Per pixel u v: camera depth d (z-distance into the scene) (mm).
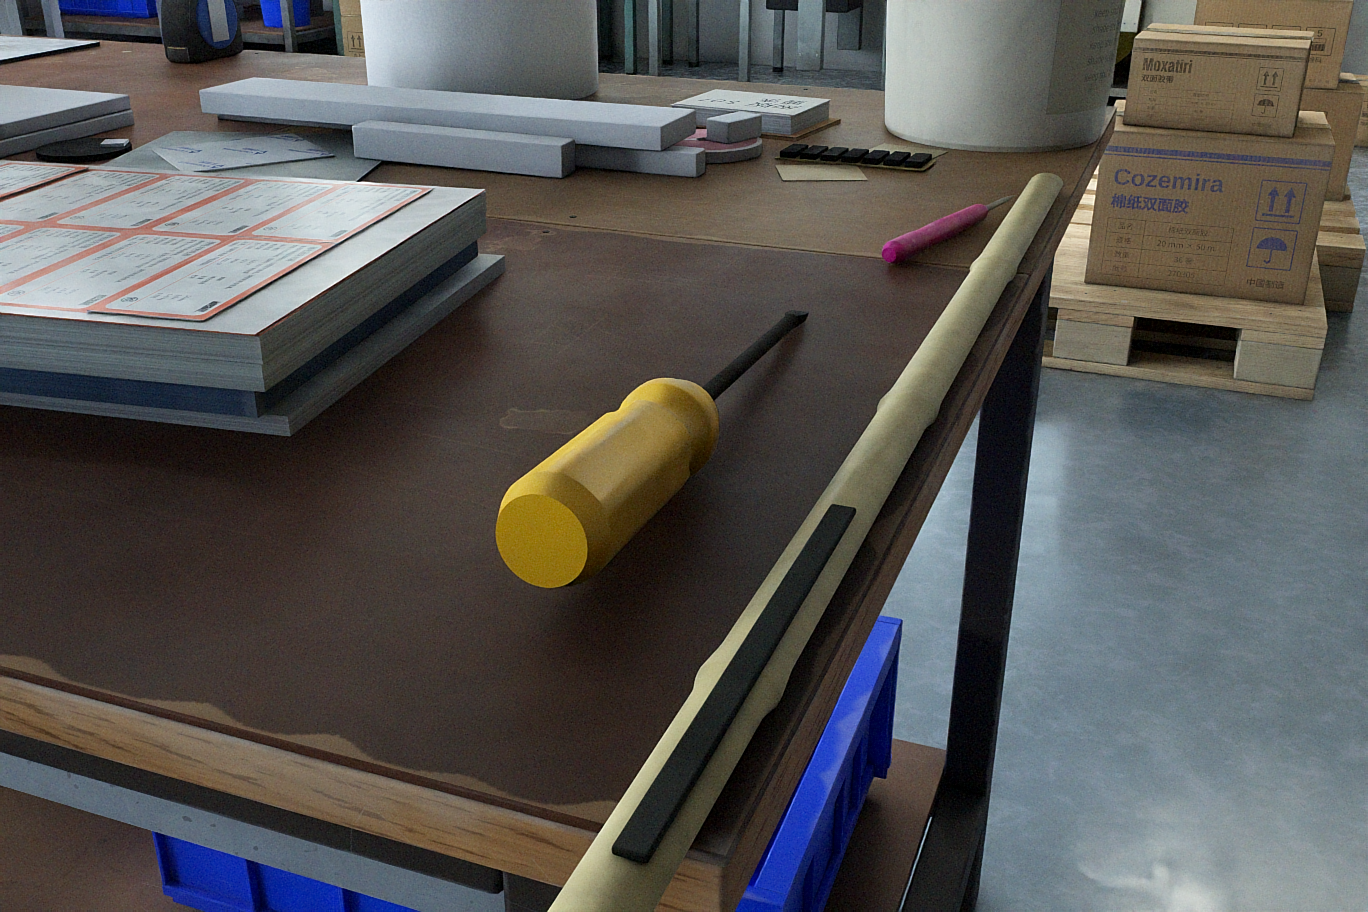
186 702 309
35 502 402
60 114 873
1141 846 1368
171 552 374
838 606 349
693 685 316
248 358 421
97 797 514
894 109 896
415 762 289
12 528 387
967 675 1169
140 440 443
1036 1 814
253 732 299
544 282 603
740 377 497
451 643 332
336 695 312
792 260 636
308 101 858
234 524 389
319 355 479
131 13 6488
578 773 286
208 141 872
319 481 416
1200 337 2713
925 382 461
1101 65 854
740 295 587
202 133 895
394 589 356
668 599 352
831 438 447
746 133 849
